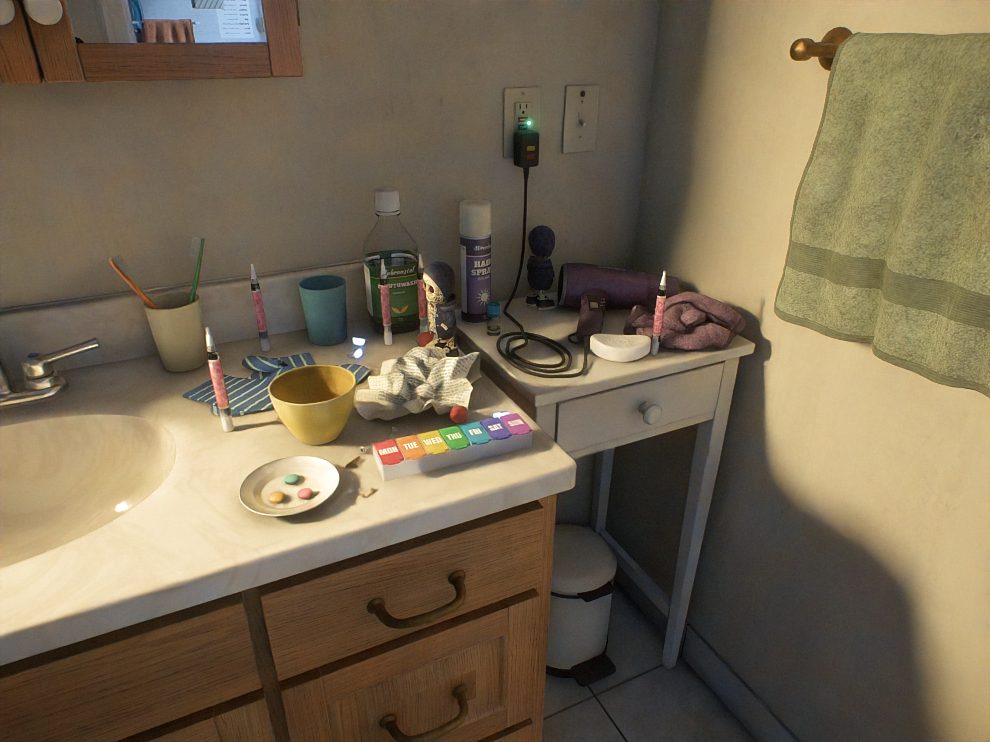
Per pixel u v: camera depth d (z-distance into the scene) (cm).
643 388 105.0
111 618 58.0
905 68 73.7
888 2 82.1
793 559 114.6
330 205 107.0
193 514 68.1
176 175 95.7
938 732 95.8
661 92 121.3
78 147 89.3
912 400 89.4
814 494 107.7
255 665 68.4
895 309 79.3
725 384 113.7
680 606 137.8
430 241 117.1
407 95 105.0
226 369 97.3
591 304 113.1
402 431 82.2
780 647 121.7
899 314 79.2
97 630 57.9
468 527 74.2
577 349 108.0
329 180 105.3
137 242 97.1
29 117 85.7
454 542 73.4
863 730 108.1
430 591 75.0
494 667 87.1
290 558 63.6
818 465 105.8
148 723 65.6
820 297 90.0
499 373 104.3
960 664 90.7
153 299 95.7
